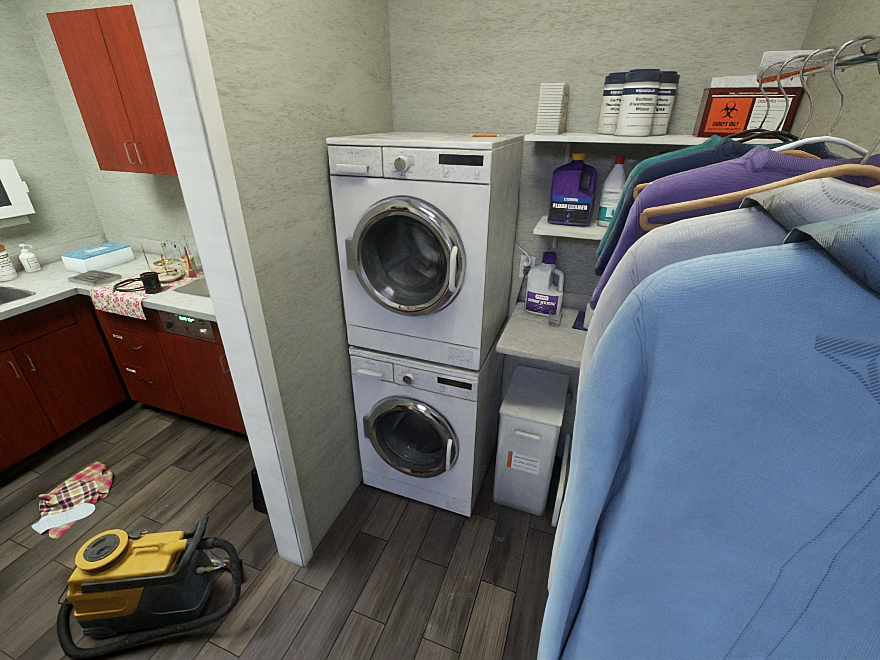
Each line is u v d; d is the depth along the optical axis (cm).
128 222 288.5
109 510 212.1
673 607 49.5
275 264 137.7
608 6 150.7
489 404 205.4
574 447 47.5
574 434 47.3
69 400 245.9
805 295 29.9
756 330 32.5
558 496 196.2
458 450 191.0
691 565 46.4
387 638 161.1
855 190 37.1
